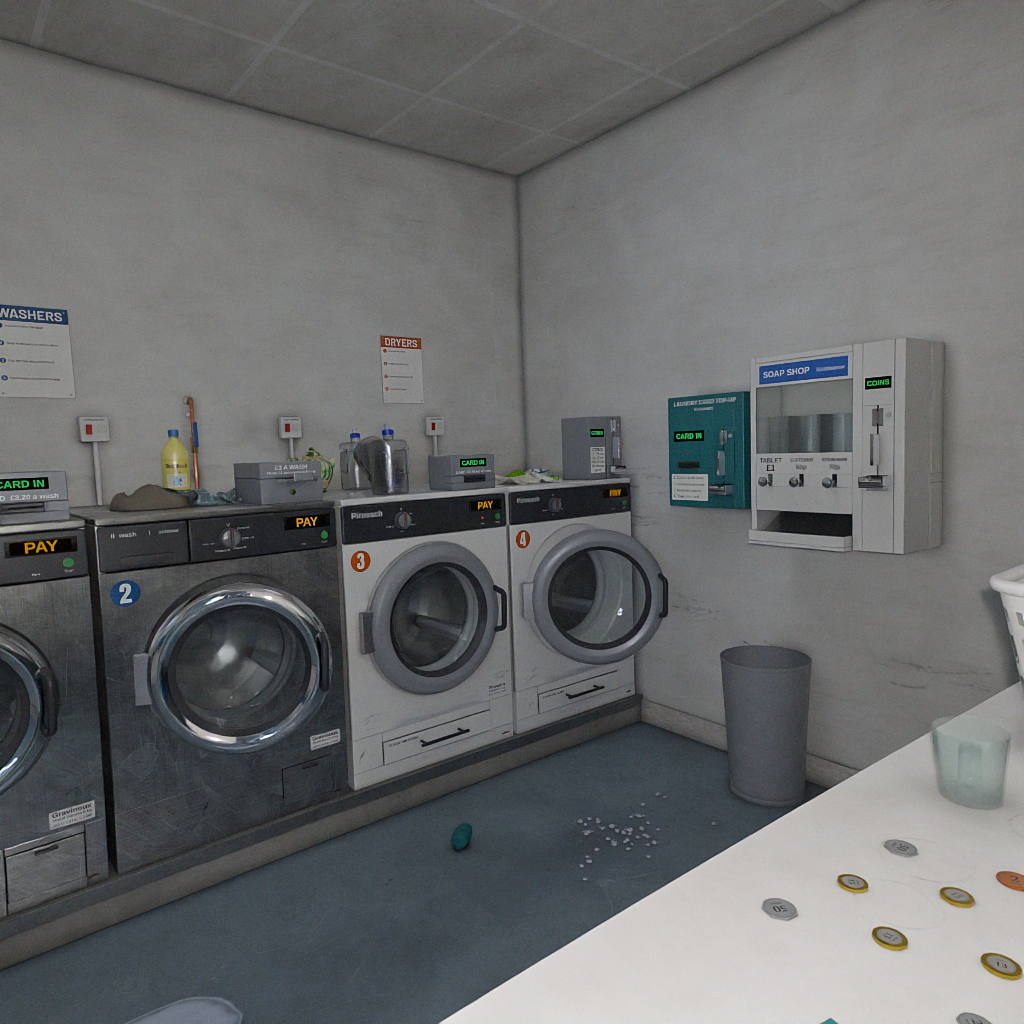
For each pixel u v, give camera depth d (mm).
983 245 2187
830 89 2501
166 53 2553
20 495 1916
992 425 2200
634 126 3154
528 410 3834
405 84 2792
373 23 2401
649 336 3170
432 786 2677
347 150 3202
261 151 2978
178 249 2802
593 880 2162
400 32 2454
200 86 2776
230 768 2249
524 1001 511
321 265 3147
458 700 2756
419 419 3470
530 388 3809
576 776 2828
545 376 3711
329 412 3193
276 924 2024
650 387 3187
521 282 3801
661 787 2718
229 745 2109
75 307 2607
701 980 525
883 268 2405
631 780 2781
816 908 600
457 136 3258
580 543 2882
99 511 2276
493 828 2469
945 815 739
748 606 2888
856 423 2252
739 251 2804
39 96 2530
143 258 2731
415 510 2604
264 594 2107
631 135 3169
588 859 2270
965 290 2230
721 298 2879
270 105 2931
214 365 2895
